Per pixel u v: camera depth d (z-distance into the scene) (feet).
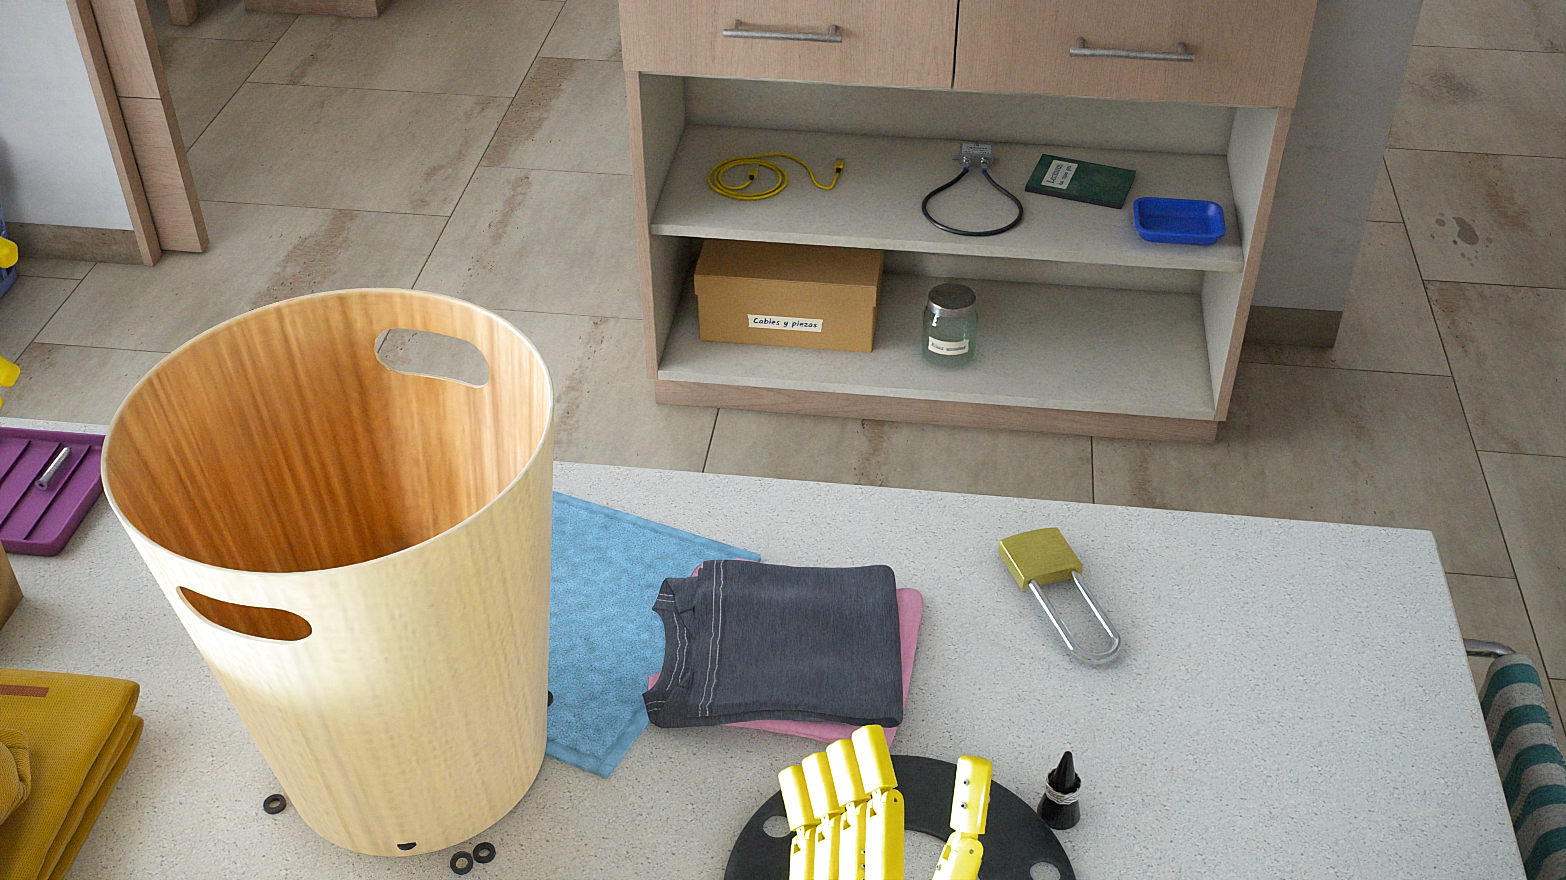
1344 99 8.203
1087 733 3.757
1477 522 8.017
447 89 11.549
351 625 2.878
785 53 7.169
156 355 9.106
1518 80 11.623
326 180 10.579
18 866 3.311
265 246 9.970
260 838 3.535
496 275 9.719
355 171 10.667
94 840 3.532
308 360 3.434
